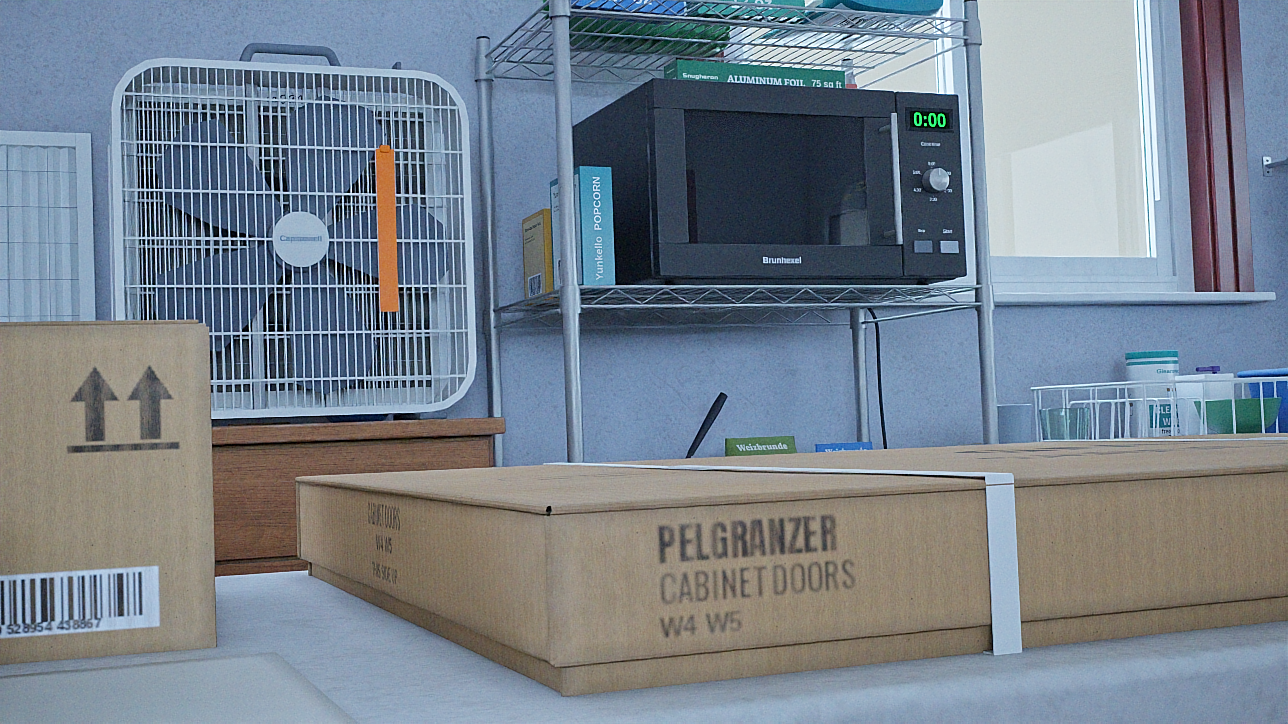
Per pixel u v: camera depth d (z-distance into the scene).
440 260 2.395
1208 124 3.394
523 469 0.939
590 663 0.504
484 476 0.832
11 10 2.495
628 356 2.857
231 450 2.170
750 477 0.676
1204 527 0.599
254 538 2.174
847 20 2.553
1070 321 3.230
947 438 3.102
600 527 0.507
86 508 0.643
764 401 2.956
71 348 0.645
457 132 2.394
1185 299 3.258
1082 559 0.577
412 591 0.690
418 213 2.364
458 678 0.551
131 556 0.648
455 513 0.616
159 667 0.604
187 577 0.655
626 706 0.484
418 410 2.343
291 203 2.293
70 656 0.638
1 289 2.424
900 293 2.472
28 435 0.637
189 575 0.656
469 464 2.295
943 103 2.524
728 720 0.478
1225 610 0.608
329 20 2.687
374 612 0.766
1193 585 0.596
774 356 2.969
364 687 0.539
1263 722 0.553
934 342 3.104
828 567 0.537
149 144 2.339
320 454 2.215
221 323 2.249
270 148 2.386
